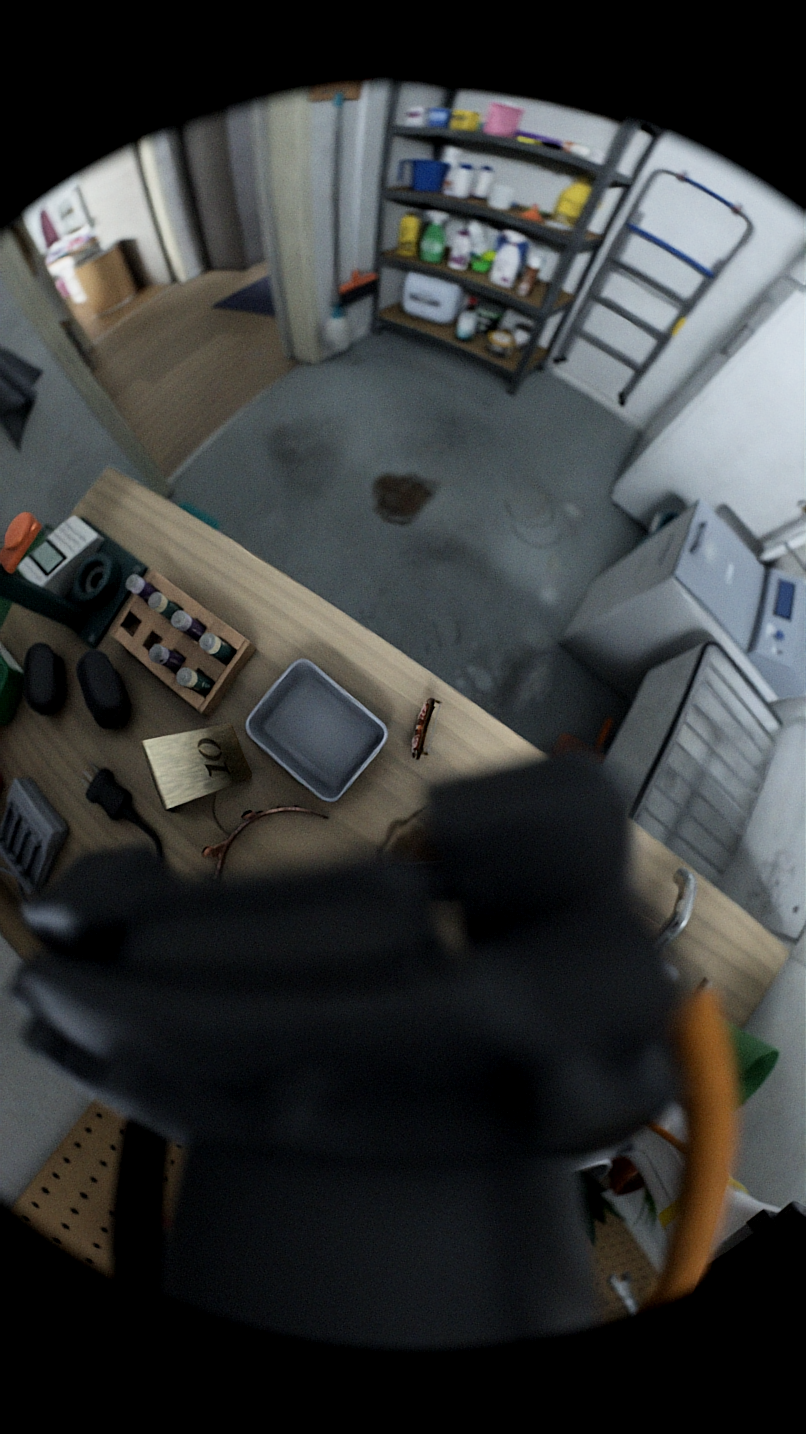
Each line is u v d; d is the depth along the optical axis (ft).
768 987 1.175
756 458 2.361
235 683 1.067
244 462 4.052
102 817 0.992
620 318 3.001
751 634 2.263
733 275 1.240
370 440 4.217
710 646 2.227
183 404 4.039
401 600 4.091
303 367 4.242
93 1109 0.449
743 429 2.209
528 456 4.403
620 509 4.477
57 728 0.993
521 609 4.209
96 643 1.015
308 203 1.459
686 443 2.869
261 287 4.352
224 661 1.019
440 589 4.139
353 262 2.711
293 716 1.064
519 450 4.399
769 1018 1.079
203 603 1.074
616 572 3.579
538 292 2.912
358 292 3.256
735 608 2.258
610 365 3.881
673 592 2.356
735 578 2.285
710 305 1.920
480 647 4.131
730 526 3.191
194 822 1.026
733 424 2.251
